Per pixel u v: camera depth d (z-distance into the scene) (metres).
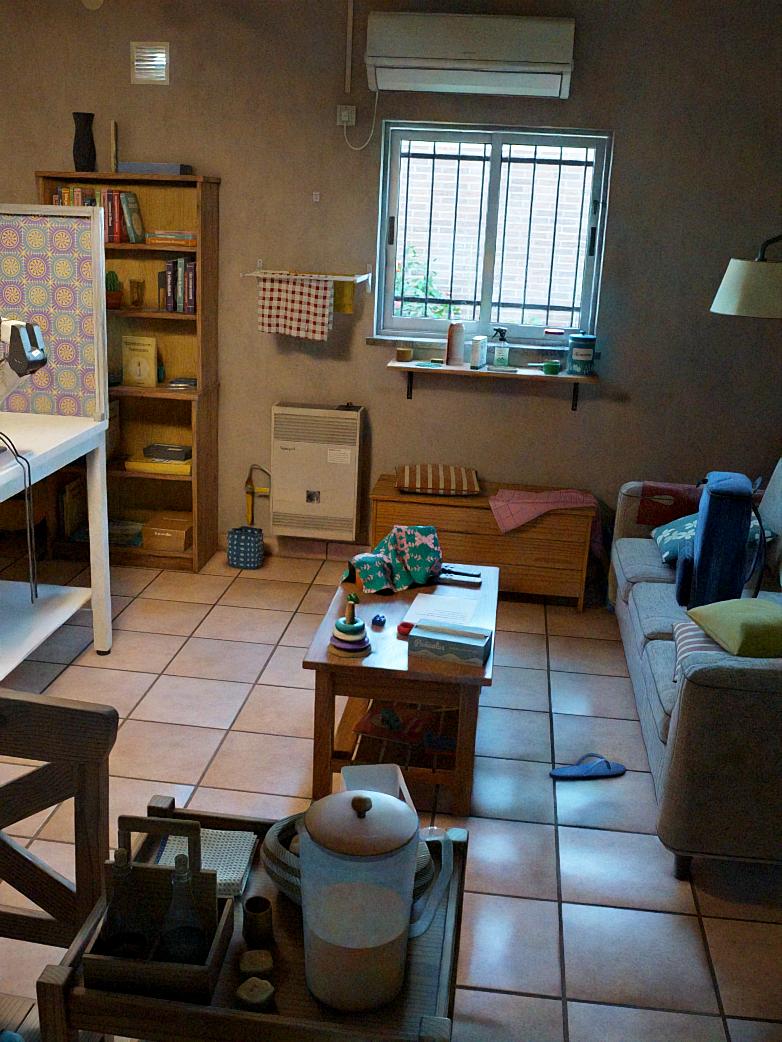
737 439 4.457
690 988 2.231
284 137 4.333
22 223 3.373
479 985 2.219
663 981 2.250
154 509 4.869
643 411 4.474
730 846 2.506
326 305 4.245
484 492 4.396
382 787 2.146
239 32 4.233
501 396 4.533
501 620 4.230
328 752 2.839
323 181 4.365
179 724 3.278
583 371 4.280
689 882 2.600
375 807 1.161
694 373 4.401
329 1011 1.154
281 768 3.050
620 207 4.246
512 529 4.269
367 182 4.344
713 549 3.098
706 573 3.119
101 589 3.655
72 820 2.739
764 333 4.317
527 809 2.897
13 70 4.388
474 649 2.738
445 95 4.206
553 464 4.590
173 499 4.842
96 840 1.439
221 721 3.307
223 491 4.821
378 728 3.013
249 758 3.095
